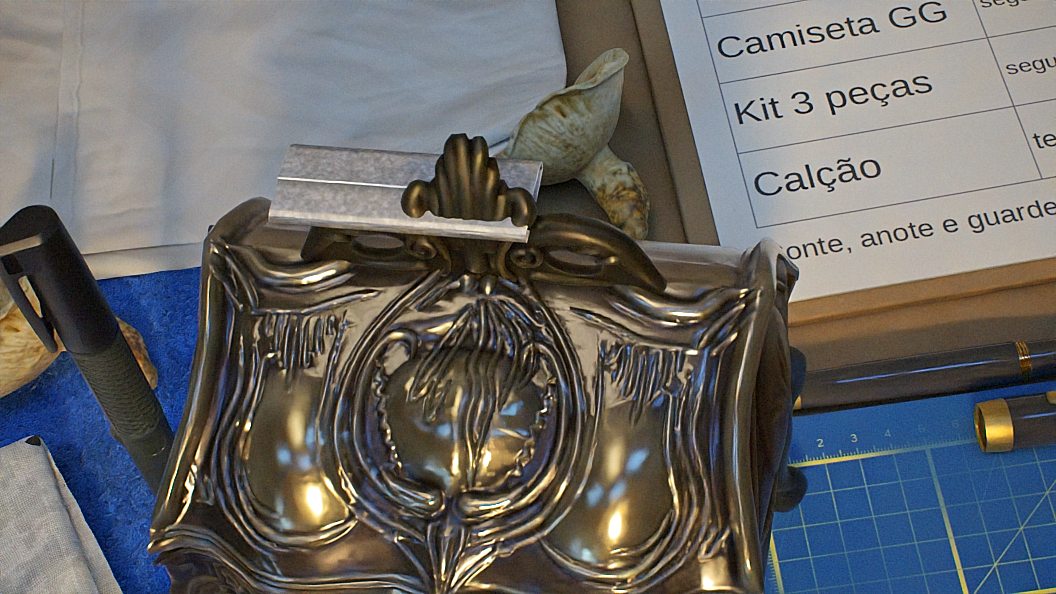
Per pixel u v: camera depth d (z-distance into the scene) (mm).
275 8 647
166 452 493
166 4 654
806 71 607
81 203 603
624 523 379
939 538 505
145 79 633
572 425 387
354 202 388
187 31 645
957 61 603
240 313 406
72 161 614
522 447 388
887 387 528
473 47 627
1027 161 576
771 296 388
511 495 387
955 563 500
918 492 514
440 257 397
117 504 538
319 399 395
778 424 396
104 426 555
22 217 415
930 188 574
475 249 389
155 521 404
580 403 387
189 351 568
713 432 384
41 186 612
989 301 553
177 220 593
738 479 380
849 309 552
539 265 393
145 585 521
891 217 569
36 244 412
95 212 600
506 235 380
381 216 385
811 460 523
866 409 531
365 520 392
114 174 609
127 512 536
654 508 380
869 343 549
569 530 382
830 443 526
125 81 634
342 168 393
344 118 613
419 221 383
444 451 387
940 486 514
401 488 391
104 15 654
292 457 391
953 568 499
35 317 432
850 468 521
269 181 600
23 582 509
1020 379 530
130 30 648
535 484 387
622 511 378
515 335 394
